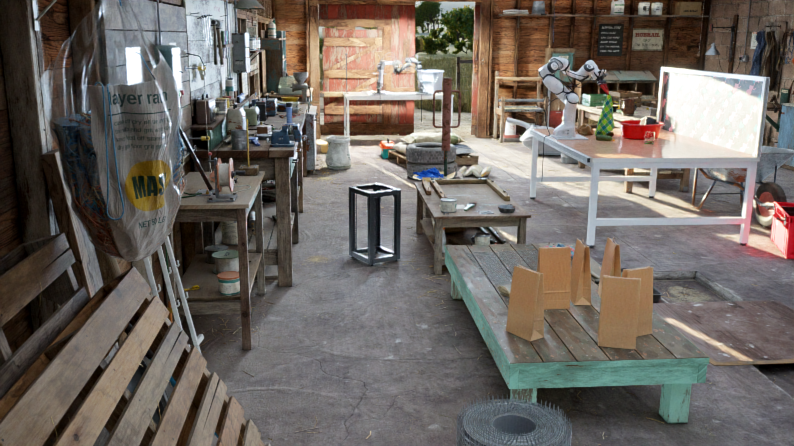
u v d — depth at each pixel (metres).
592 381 3.125
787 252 5.673
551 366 3.085
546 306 3.668
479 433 1.898
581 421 3.261
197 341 3.686
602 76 6.907
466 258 4.518
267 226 5.533
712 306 4.630
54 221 2.417
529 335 3.292
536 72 12.278
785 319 4.422
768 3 10.545
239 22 7.549
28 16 2.228
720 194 7.388
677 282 5.331
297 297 4.794
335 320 4.408
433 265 5.477
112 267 2.853
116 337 1.957
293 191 5.943
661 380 3.149
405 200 7.645
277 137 4.891
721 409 3.372
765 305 4.652
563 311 3.650
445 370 3.754
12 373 1.686
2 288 1.738
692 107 6.975
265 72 10.251
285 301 4.720
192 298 3.943
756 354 3.930
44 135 2.339
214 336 4.166
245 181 4.376
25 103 2.281
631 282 3.178
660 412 3.310
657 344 3.263
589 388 3.568
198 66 4.522
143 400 1.898
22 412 1.448
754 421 3.268
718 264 5.532
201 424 2.116
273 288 4.963
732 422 3.258
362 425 3.219
